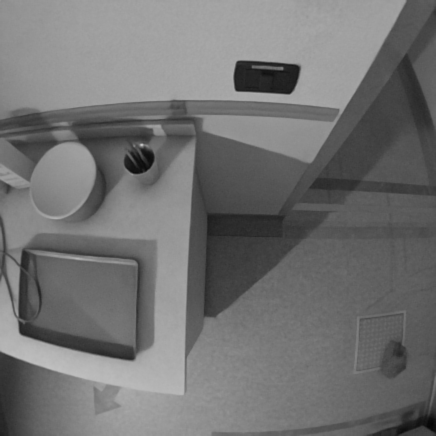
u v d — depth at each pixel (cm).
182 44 41.3
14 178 58.3
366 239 151.3
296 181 99.4
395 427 118.6
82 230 62.0
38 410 122.2
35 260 59.7
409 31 31.9
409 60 177.2
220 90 53.5
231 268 148.2
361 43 37.4
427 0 24.9
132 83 50.8
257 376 132.9
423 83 165.2
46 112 57.1
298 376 132.3
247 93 54.1
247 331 139.6
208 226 153.9
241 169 91.3
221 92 54.1
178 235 61.7
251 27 37.5
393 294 142.6
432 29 137.0
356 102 53.0
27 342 54.4
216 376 133.1
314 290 144.6
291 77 47.3
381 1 28.3
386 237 151.4
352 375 131.1
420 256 147.9
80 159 56.9
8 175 56.2
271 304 143.1
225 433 123.4
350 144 166.8
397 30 32.5
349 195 158.1
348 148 166.0
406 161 164.3
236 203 127.5
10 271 59.1
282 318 141.1
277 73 46.5
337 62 42.9
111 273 59.2
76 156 57.2
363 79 45.8
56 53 39.8
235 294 144.7
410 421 118.7
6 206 63.6
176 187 64.5
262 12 34.4
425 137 169.7
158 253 60.7
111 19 34.7
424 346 132.8
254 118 62.9
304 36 38.2
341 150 165.6
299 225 153.8
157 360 54.6
